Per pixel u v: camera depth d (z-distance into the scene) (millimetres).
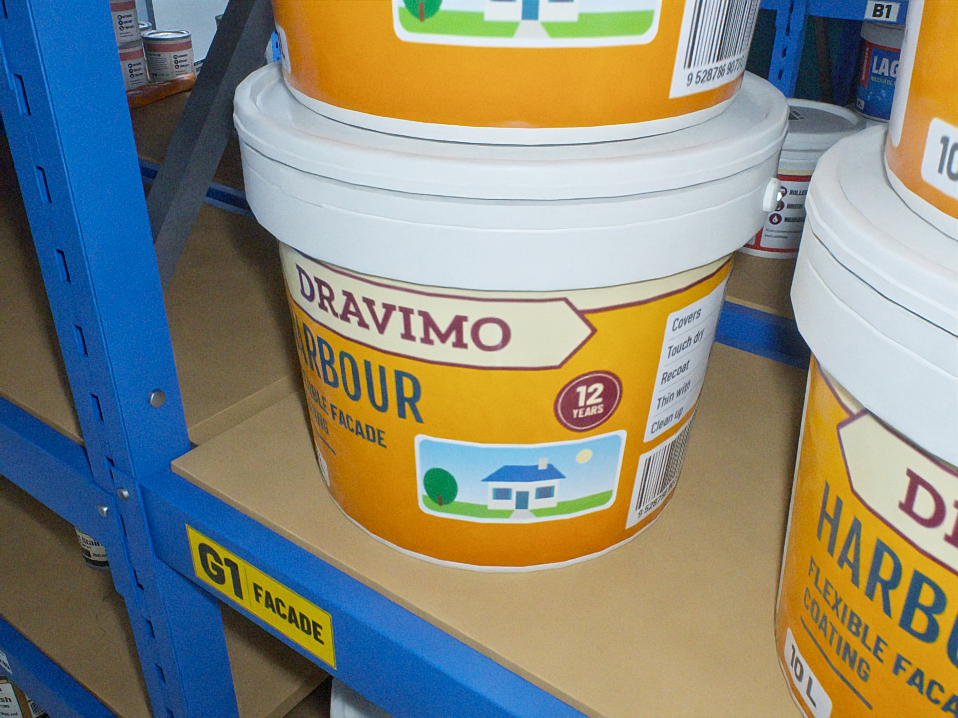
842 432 353
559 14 358
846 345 321
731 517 561
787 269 869
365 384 465
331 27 390
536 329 419
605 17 362
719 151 392
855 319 314
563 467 471
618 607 493
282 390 762
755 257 894
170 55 1653
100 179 502
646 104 391
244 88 473
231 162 1267
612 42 369
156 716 749
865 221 314
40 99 469
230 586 568
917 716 351
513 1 355
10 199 1125
